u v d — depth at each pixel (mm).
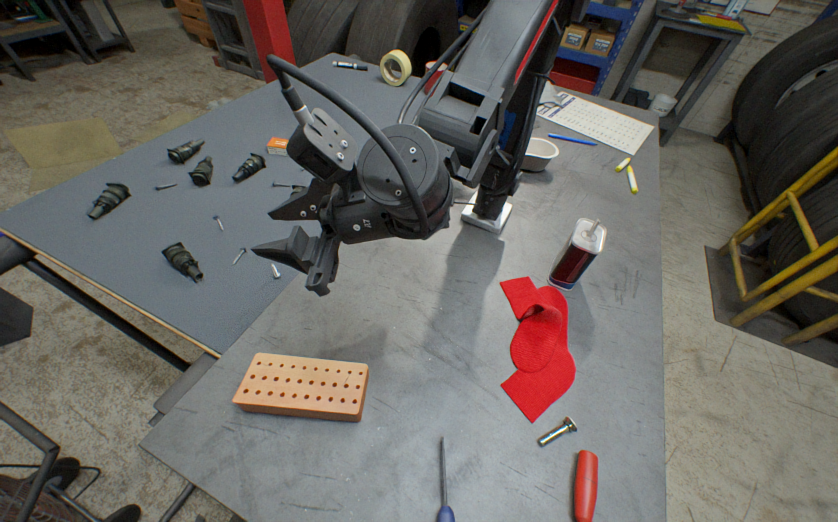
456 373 469
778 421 1372
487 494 381
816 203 1450
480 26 301
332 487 372
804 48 2160
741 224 2208
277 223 727
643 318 559
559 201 745
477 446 412
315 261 294
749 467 1249
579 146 911
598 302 572
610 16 2277
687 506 1150
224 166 837
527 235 664
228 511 1033
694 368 1494
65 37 2830
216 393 424
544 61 420
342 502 364
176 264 607
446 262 600
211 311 579
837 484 1238
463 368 475
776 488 1211
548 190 768
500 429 427
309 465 384
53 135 1917
